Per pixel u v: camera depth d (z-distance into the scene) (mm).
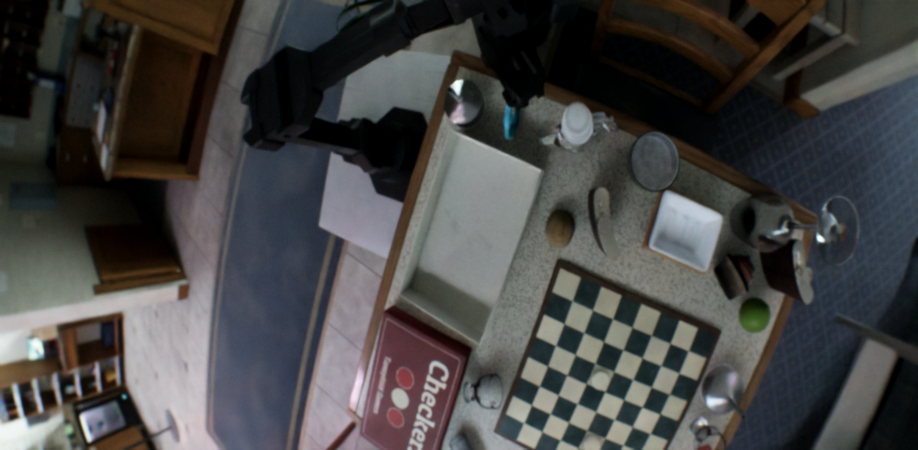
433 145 613
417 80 783
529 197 551
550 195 544
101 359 2464
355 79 842
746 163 1029
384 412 588
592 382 494
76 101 1775
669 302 475
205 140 2029
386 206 797
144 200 2465
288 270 1684
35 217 1312
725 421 426
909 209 726
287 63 347
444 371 552
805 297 323
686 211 450
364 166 624
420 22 320
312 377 1617
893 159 769
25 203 1257
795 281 334
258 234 1777
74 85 1720
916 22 347
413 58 789
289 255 1683
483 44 409
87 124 1938
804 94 847
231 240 1875
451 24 325
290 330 1676
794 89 901
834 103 757
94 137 1471
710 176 461
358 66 343
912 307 690
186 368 2138
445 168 590
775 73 967
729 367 427
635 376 481
